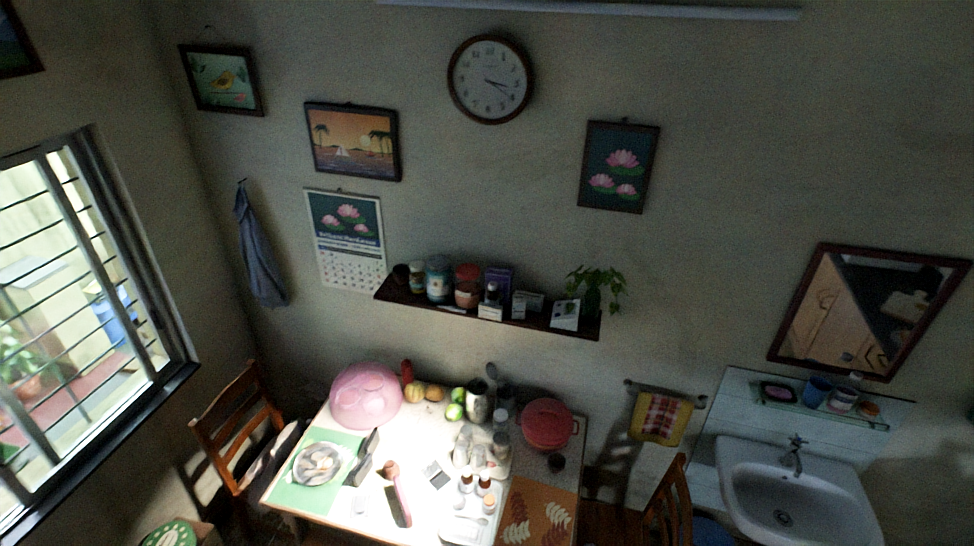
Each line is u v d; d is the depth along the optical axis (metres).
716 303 1.816
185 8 1.774
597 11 1.398
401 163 1.866
